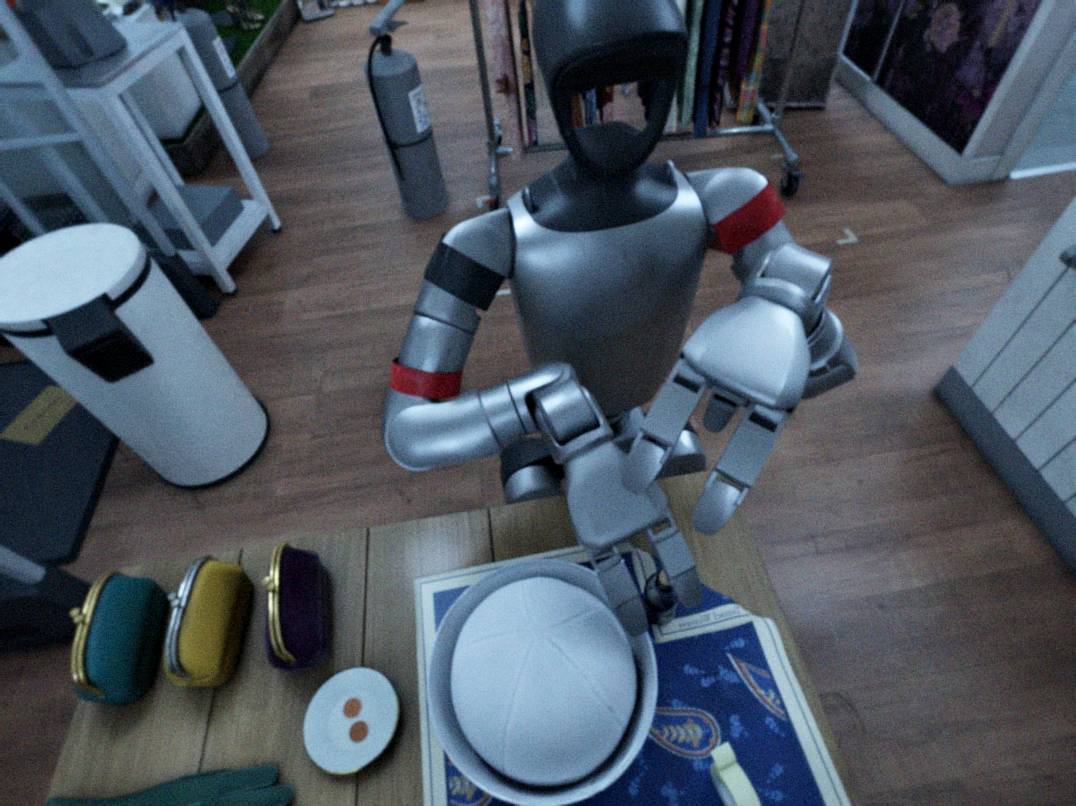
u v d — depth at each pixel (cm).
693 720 59.2
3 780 129.4
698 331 41.1
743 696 60.3
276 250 247.4
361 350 206.6
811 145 271.4
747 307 41.6
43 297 123.6
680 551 51.0
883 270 214.7
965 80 230.5
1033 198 235.2
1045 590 139.9
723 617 65.4
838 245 225.2
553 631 52.4
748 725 58.6
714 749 52.8
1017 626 135.3
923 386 180.4
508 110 222.4
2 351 218.5
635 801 55.3
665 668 62.5
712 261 224.2
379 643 66.2
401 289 225.9
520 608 54.3
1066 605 137.5
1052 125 267.8
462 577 70.4
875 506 156.5
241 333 216.3
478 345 204.3
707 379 40.3
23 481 179.7
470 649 53.3
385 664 64.7
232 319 221.6
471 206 258.1
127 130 178.0
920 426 171.3
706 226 58.3
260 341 212.9
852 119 283.5
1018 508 153.4
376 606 68.9
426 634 66.4
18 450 187.5
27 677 143.1
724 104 301.4
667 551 50.9
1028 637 133.7
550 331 61.4
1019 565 144.1
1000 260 213.7
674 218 56.6
